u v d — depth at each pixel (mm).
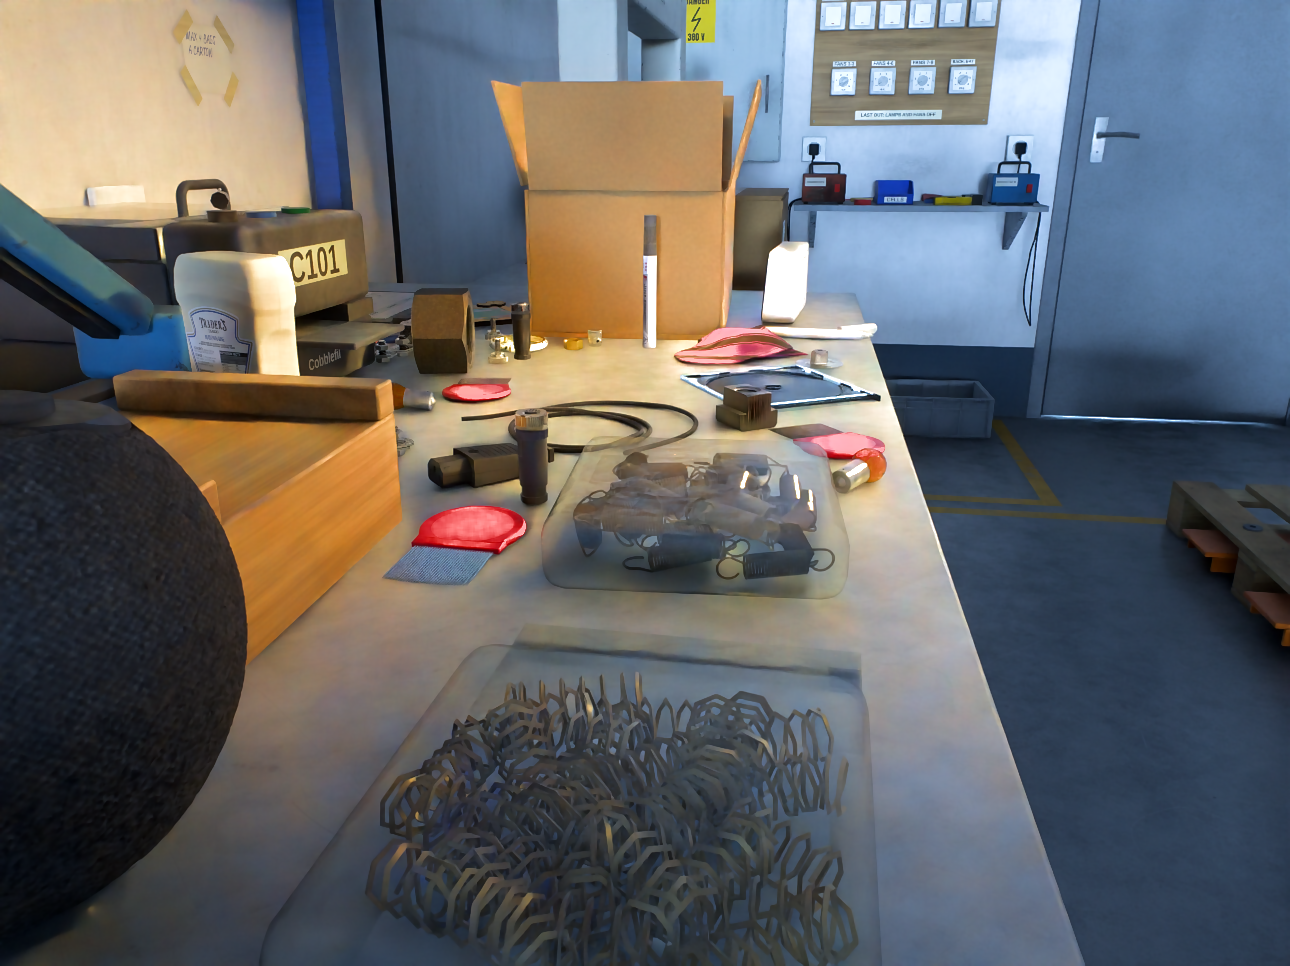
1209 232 3626
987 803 341
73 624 248
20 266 553
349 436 526
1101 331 3784
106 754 258
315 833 326
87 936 286
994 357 3869
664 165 1071
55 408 289
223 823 332
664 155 1066
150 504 274
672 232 1098
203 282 590
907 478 669
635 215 1097
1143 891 1451
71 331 812
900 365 3931
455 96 2121
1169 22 3444
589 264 1120
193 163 1226
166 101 1170
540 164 1085
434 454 719
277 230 802
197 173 1234
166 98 1170
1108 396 3854
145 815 277
